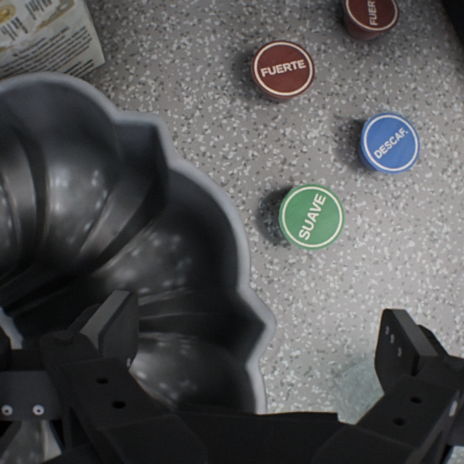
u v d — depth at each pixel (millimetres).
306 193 293
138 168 281
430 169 326
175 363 304
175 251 304
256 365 214
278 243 318
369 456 67
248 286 216
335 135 324
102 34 320
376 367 155
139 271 307
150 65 320
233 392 259
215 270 277
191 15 324
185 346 299
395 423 81
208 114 320
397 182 324
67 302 265
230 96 322
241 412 95
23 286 247
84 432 95
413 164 297
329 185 322
